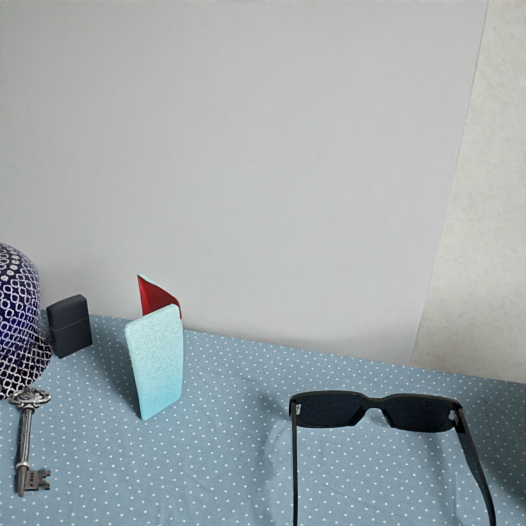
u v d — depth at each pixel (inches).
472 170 22.21
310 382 21.17
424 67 18.63
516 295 24.38
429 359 26.91
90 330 22.01
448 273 24.57
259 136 21.00
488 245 23.56
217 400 20.14
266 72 19.82
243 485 17.03
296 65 19.49
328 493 16.89
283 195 21.94
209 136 21.40
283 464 17.80
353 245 22.34
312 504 16.53
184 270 24.56
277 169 21.48
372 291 23.15
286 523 15.93
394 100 19.37
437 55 18.35
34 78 21.68
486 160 21.90
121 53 20.52
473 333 25.73
